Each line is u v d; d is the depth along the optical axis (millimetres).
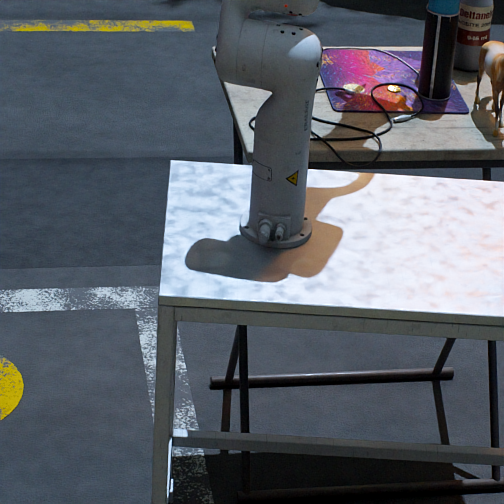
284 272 2364
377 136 2773
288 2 2321
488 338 2315
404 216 2554
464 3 3047
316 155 2729
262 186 2411
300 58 2312
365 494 3108
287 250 2425
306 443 2898
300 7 2325
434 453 2907
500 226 2548
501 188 2672
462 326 2306
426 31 2909
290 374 3444
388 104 2916
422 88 2951
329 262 2401
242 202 2556
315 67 2328
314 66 2324
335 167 2769
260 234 2390
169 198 2549
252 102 2888
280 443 2896
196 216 2501
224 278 2335
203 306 2287
